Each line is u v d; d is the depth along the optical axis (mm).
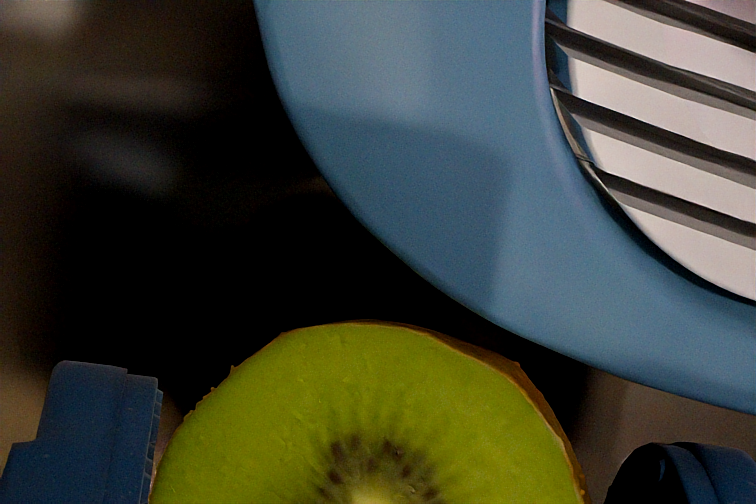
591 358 145
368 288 179
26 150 166
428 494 153
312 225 174
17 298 173
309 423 156
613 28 134
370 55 130
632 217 142
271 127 169
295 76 129
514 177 136
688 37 137
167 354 179
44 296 173
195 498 160
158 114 166
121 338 177
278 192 172
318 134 132
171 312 176
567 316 143
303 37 128
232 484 159
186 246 173
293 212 173
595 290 142
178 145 168
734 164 150
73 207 170
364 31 129
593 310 143
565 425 190
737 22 145
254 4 128
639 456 162
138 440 137
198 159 169
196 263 174
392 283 179
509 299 141
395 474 154
